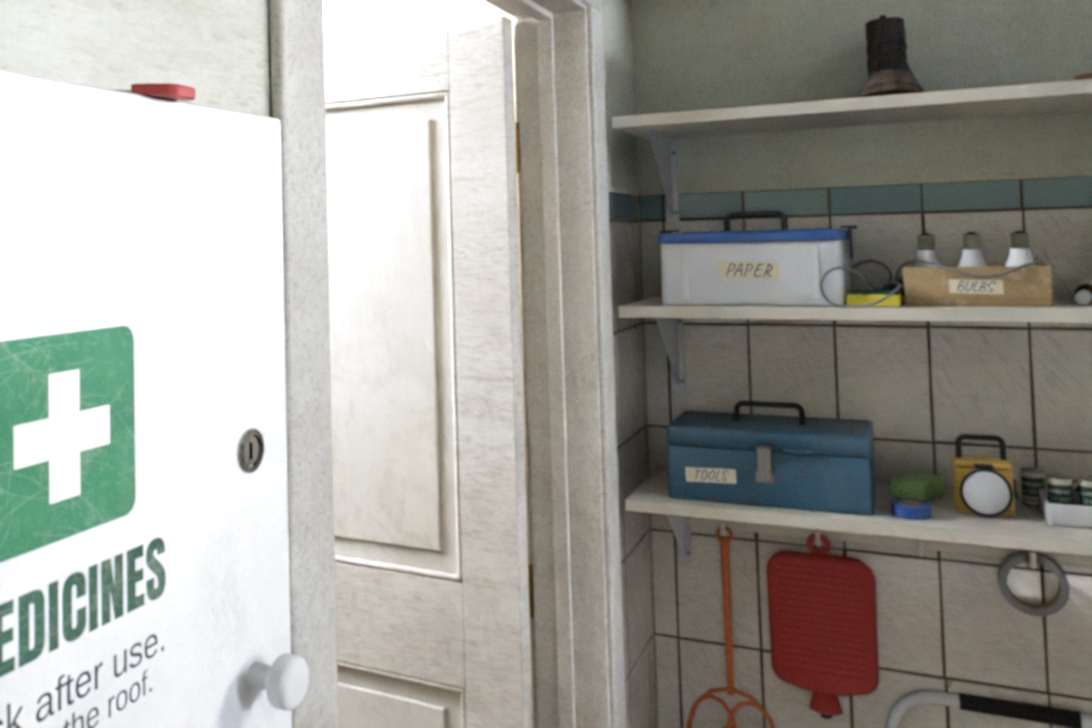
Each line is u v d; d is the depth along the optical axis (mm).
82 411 451
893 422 1801
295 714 807
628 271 1921
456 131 1763
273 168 599
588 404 1683
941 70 1784
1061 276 1694
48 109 441
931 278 1575
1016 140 1730
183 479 512
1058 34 1707
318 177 872
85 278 456
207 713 521
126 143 485
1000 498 1555
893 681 1787
